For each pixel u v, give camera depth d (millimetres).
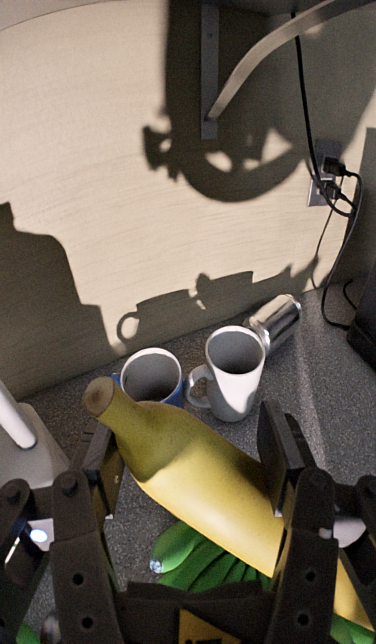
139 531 304
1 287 300
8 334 344
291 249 499
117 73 214
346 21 224
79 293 368
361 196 357
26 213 266
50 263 320
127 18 173
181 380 323
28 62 160
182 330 505
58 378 438
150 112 260
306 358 474
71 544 51
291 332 469
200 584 226
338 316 546
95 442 88
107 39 183
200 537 251
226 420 393
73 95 210
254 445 376
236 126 311
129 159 288
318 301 575
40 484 210
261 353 357
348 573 67
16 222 265
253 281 509
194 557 238
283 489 83
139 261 383
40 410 404
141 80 230
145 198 329
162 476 88
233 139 323
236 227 418
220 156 333
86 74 201
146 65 220
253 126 319
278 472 87
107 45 188
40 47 155
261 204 409
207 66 241
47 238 298
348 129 369
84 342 422
